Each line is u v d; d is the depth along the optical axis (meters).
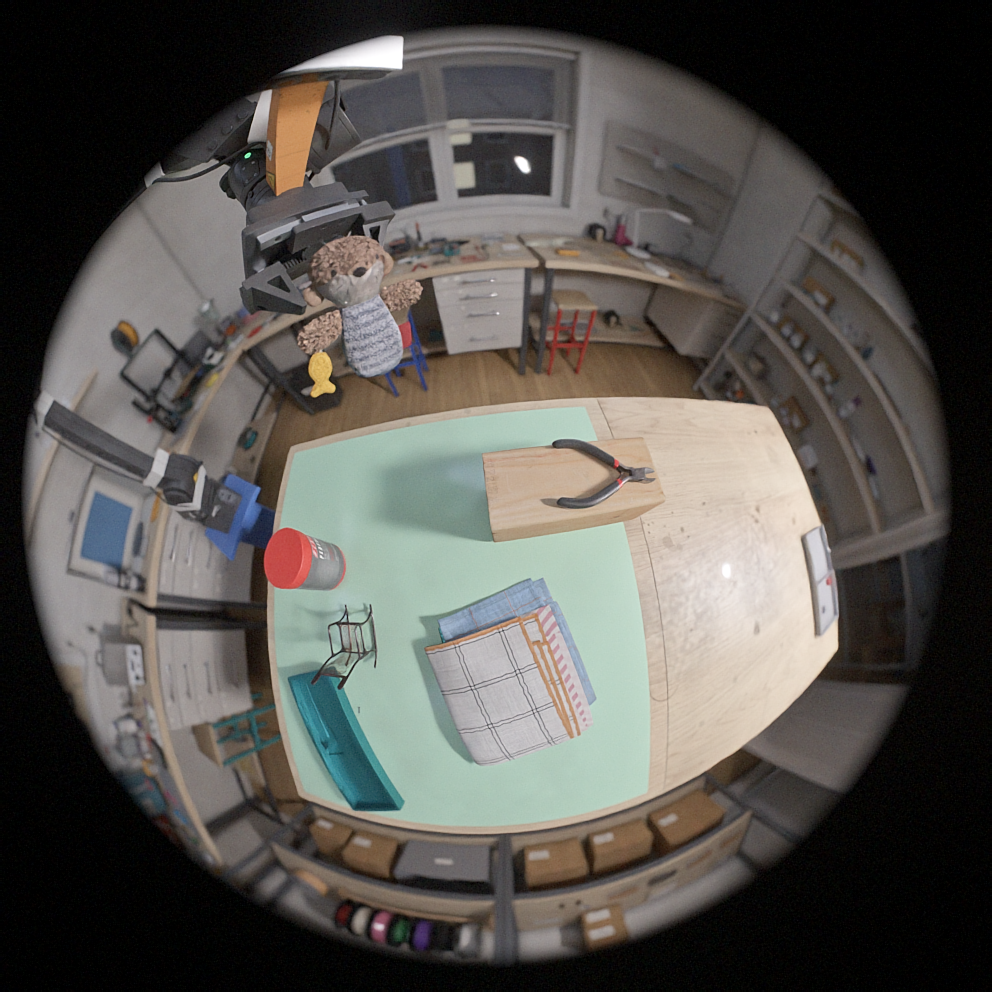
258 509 0.437
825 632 0.161
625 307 1.597
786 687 0.163
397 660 0.266
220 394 1.176
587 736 0.213
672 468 0.342
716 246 0.826
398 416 1.506
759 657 0.206
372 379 1.678
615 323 1.519
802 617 0.206
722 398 1.325
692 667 0.228
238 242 0.574
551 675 0.233
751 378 0.949
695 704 0.204
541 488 0.247
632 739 0.201
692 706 0.204
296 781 0.170
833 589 0.191
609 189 0.696
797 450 0.742
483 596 0.294
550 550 0.310
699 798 0.376
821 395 0.468
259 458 1.313
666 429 0.371
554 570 0.300
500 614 0.277
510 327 1.215
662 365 1.609
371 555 0.320
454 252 0.883
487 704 0.223
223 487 0.338
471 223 0.996
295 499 0.362
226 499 0.347
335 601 0.297
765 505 0.301
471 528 0.327
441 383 1.591
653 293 1.416
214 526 0.324
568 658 0.244
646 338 1.517
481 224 1.007
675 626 0.256
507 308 1.097
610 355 1.646
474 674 0.238
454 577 0.305
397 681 0.255
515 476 0.253
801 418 0.707
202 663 0.498
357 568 0.314
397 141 0.448
